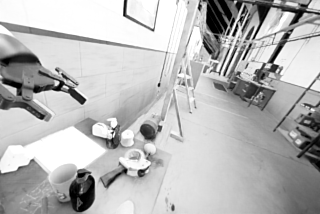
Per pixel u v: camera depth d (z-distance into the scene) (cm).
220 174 147.0
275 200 133.3
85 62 80.2
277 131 305.2
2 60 20.0
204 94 454.7
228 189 131.8
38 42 54.9
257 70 522.4
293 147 250.5
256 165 176.1
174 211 102.1
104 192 49.8
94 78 91.7
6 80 19.7
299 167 195.6
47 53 59.3
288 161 203.1
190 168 144.5
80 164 57.1
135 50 131.2
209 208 110.5
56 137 66.9
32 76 21.5
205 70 1076.2
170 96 160.8
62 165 44.0
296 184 161.5
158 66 219.0
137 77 156.9
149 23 137.0
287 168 186.4
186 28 127.2
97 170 57.0
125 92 141.4
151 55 174.5
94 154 63.3
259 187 143.5
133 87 155.9
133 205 48.2
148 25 136.5
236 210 114.5
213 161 163.2
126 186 53.8
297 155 220.9
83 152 62.9
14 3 44.9
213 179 138.5
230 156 180.2
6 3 43.2
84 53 77.4
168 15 183.1
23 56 21.4
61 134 69.0
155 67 206.3
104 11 80.6
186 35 129.5
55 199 44.3
